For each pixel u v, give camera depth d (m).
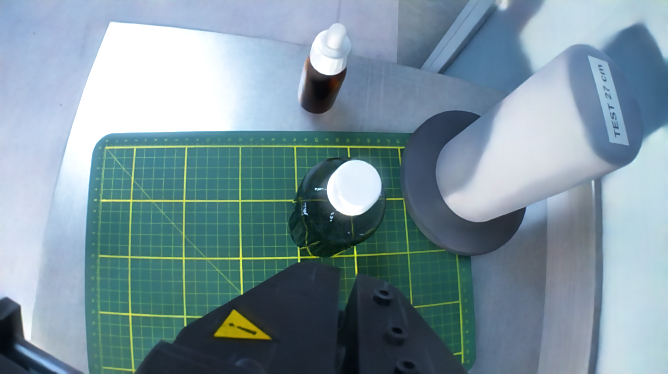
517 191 0.293
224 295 0.346
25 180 1.153
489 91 0.449
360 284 0.132
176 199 0.361
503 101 0.295
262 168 0.381
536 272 0.399
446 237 0.376
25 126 1.199
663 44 0.267
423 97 0.431
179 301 0.338
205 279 0.347
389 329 0.103
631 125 0.221
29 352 0.063
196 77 0.398
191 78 0.397
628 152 0.213
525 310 0.386
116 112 0.376
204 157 0.375
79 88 1.267
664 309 0.237
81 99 0.373
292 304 0.109
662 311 0.239
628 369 0.258
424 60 1.500
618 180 0.325
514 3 0.559
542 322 0.385
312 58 0.331
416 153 0.392
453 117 0.412
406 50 1.499
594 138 0.208
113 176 0.357
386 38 1.500
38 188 1.156
